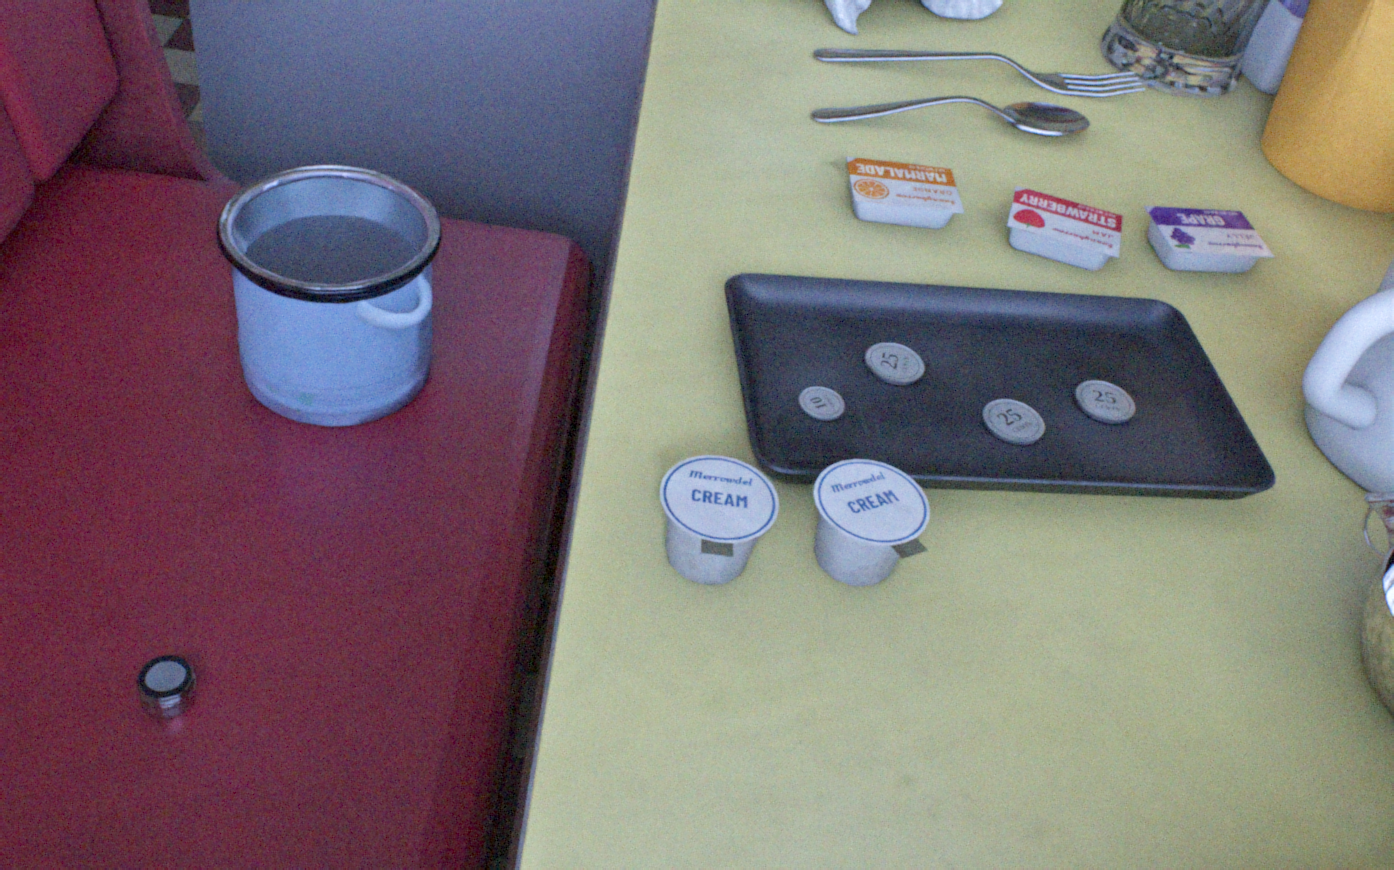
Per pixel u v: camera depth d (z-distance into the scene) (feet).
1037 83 2.363
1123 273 1.958
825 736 1.273
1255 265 2.030
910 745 1.280
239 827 2.119
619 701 1.267
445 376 2.982
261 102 4.206
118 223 3.212
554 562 4.468
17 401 2.729
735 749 1.247
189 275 3.108
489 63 3.915
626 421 1.559
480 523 2.673
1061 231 1.927
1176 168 2.223
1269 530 1.587
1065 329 1.810
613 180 4.077
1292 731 1.363
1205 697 1.380
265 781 2.184
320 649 2.392
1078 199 2.098
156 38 3.262
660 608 1.359
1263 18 2.470
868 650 1.359
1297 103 2.194
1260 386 1.800
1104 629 1.429
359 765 2.232
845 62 2.329
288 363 2.693
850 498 1.387
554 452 2.953
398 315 2.617
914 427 1.612
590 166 4.064
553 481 2.980
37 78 2.854
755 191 1.974
